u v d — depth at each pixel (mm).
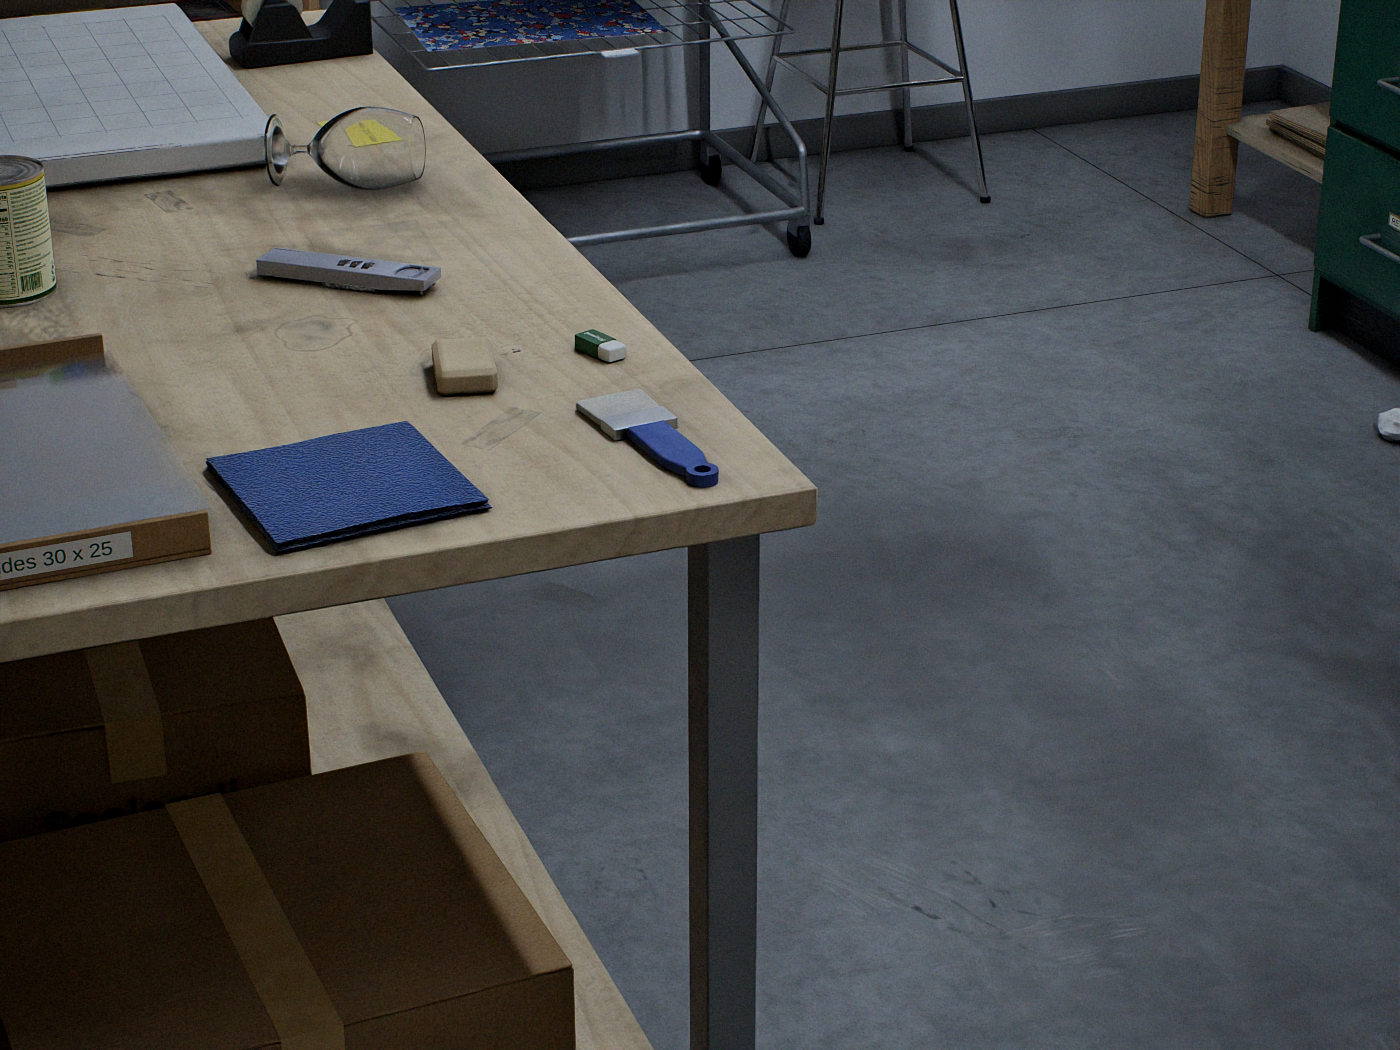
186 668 2341
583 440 1850
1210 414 4068
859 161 5214
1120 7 5388
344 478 1769
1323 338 4354
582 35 4483
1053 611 3475
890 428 4021
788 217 4647
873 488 3824
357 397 1920
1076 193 5033
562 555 1729
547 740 3174
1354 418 4053
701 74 5028
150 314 2073
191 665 2346
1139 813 3023
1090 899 2864
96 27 2717
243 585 1654
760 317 4445
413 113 2561
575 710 3240
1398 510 3754
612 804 3042
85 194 2340
